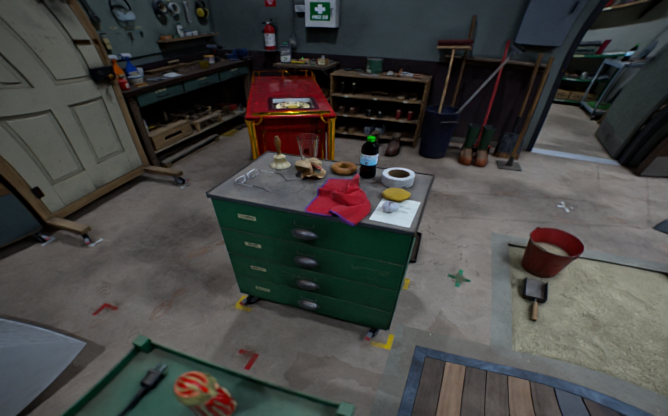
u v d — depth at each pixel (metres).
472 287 1.842
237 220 1.254
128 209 2.453
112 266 1.930
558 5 2.562
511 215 2.468
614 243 2.189
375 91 3.410
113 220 2.329
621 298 1.802
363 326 1.612
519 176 3.022
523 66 2.979
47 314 1.617
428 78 3.170
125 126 2.463
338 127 3.697
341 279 1.307
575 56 4.835
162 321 1.609
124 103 2.393
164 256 2.019
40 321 1.584
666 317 1.695
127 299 1.720
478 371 1.408
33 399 1.258
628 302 1.778
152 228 2.258
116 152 2.468
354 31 3.248
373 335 1.524
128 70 2.660
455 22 2.923
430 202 2.607
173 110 3.505
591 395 1.331
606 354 1.498
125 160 2.553
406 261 1.147
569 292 1.830
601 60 5.135
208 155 3.305
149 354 0.659
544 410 1.271
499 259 2.045
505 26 2.821
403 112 3.509
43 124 1.923
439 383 1.363
